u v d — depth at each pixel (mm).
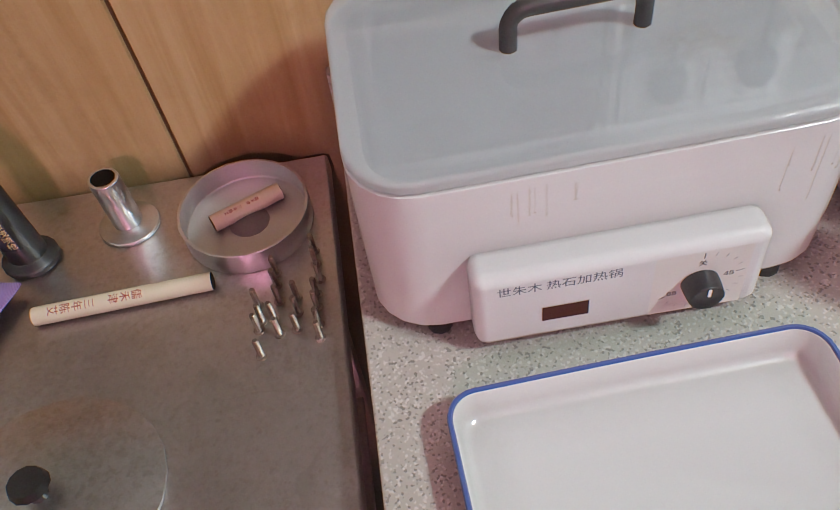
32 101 833
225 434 725
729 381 653
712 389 650
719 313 694
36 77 814
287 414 730
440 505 617
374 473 1406
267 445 715
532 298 634
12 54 793
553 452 630
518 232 619
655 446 626
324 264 828
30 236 831
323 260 832
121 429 729
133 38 794
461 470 597
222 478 701
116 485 694
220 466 707
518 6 611
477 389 635
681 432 631
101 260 858
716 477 609
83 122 859
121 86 832
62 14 768
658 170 590
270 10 791
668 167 589
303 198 880
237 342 781
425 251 620
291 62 837
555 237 630
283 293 811
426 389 675
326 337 775
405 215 589
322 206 876
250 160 887
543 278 617
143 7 772
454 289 661
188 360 775
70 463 705
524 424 646
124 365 778
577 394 654
